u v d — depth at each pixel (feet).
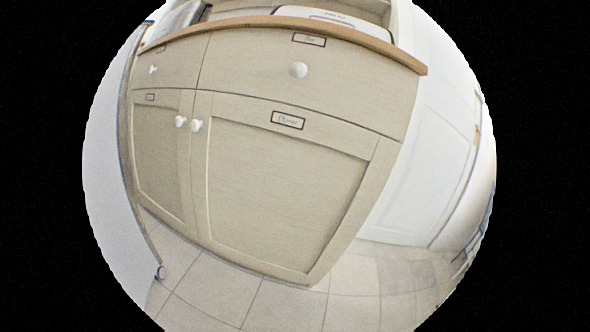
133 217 0.974
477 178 1.918
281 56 1.000
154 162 1.691
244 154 1.360
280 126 1.193
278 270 1.830
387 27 1.312
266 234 1.642
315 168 1.281
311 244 1.575
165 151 1.568
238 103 1.188
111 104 0.497
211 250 2.180
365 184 1.214
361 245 3.031
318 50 0.935
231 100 1.189
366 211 1.294
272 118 1.177
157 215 2.308
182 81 1.197
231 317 1.301
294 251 1.662
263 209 1.524
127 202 0.893
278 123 1.182
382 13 1.317
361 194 1.250
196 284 1.581
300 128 1.164
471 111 1.533
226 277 1.883
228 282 1.817
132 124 1.597
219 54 1.056
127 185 0.883
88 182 0.324
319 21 0.774
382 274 2.319
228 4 1.786
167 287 1.281
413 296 1.637
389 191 2.683
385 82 0.915
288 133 1.200
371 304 1.703
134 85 1.326
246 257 1.853
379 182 1.183
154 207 2.053
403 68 0.829
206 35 0.991
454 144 2.005
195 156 1.450
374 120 1.036
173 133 1.452
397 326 1.040
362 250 2.900
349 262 2.590
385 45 0.739
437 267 2.220
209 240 1.905
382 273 2.342
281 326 1.338
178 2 1.646
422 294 1.592
